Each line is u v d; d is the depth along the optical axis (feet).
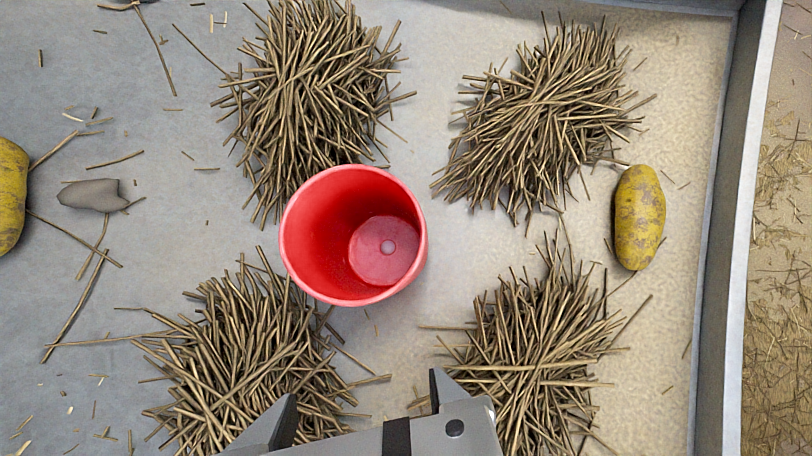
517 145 1.265
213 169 1.415
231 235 1.388
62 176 1.416
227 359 1.182
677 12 1.511
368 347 1.331
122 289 1.362
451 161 1.372
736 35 1.497
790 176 4.119
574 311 1.220
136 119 1.447
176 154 1.430
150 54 1.481
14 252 1.380
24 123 1.441
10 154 1.350
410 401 1.305
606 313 1.336
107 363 1.329
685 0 1.488
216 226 1.393
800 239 4.048
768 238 4.047
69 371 1.327
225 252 1.379
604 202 1.405
